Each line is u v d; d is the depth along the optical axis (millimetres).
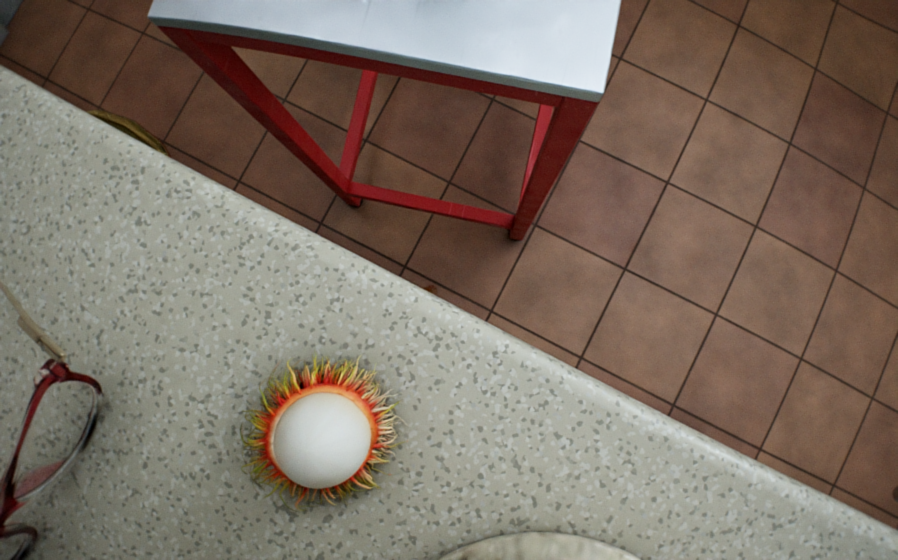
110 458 215
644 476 205
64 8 1247
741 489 203
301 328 218
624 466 206
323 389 192
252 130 1183
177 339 219
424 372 213
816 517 200
